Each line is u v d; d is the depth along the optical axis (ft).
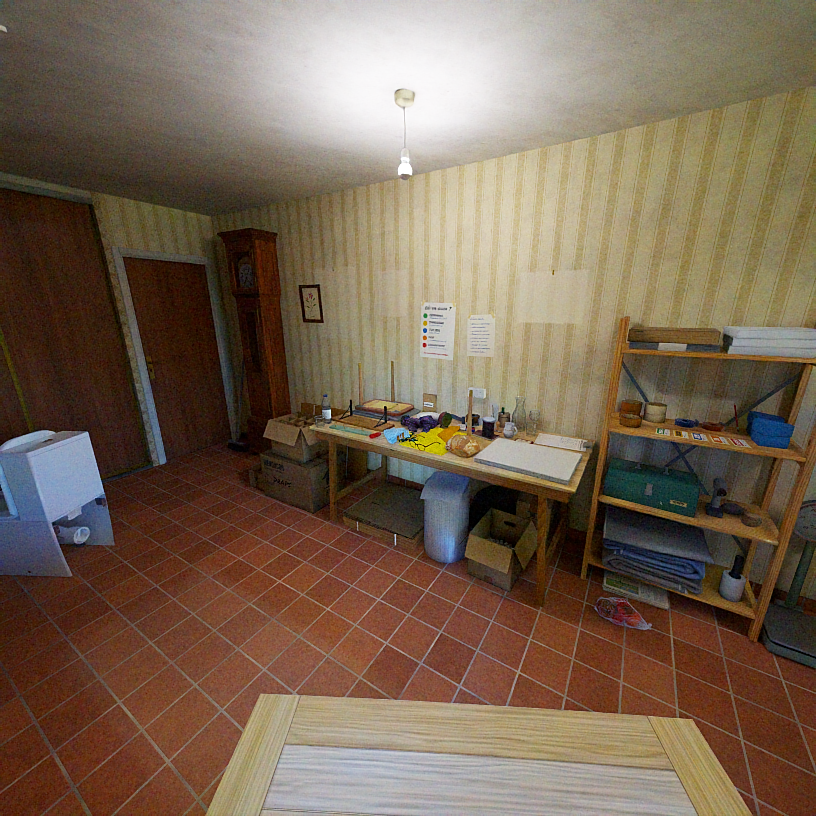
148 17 3.991
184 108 5.773
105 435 11.305
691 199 6.176
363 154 7.414
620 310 7.064
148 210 11.242
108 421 11.315
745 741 4.710
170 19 4.009
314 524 9.142
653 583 6.602
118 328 11.194
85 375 10.697
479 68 4.753
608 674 5.492
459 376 9.204
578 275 7.293
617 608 6.235
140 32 4.209
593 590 7.070
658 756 2.318
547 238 7.426
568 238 7.233
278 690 5.254
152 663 5.666
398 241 9.199
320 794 2.132
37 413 9.985
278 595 6.932
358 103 5.562
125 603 6.786
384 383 10.521
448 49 4.407
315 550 8.181
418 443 7.538
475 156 7.507
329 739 2.390
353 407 11.396
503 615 6.491
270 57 4.569
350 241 9.961
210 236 12.851
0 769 4.458
